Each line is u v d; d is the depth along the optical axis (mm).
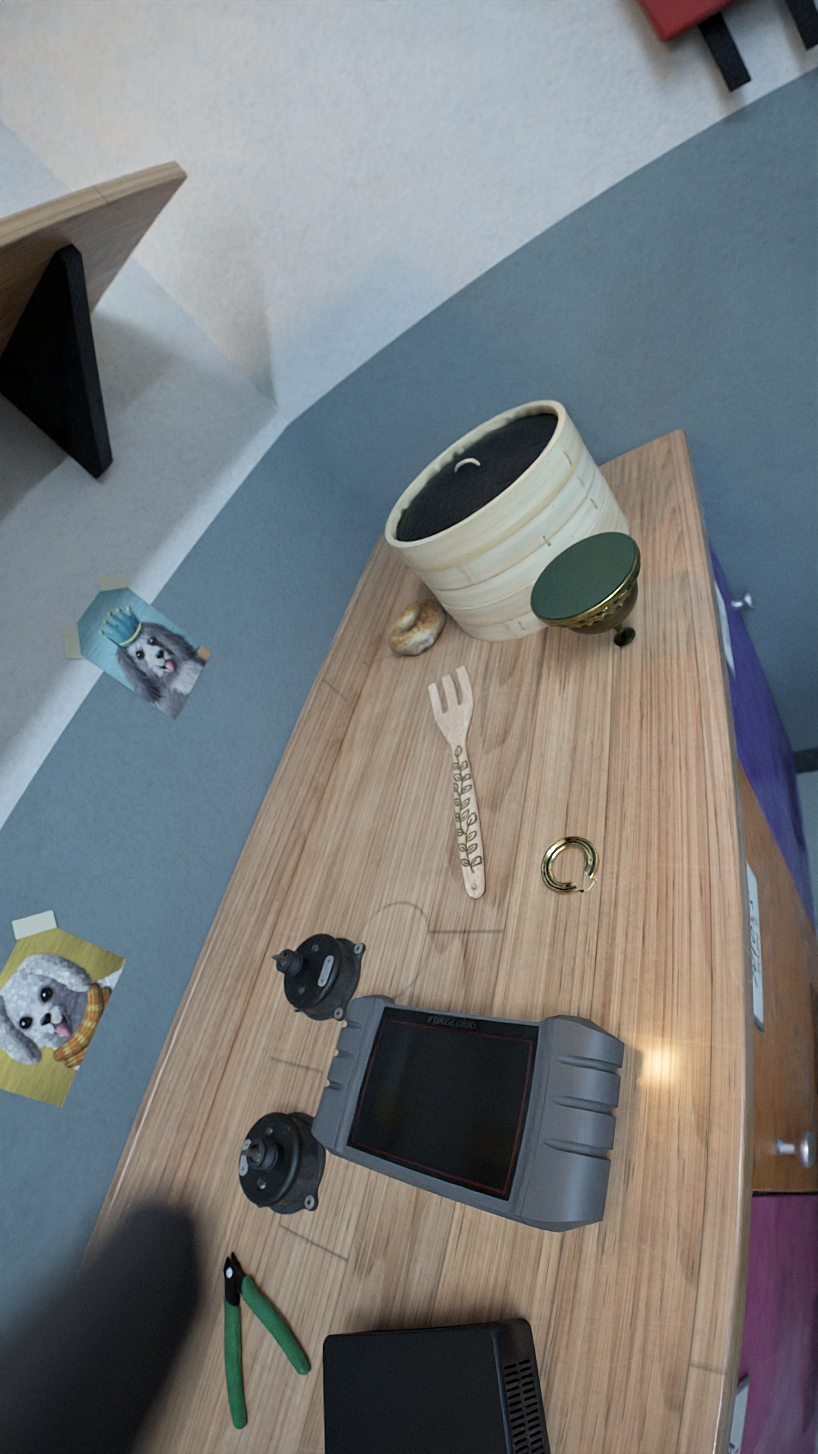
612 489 743
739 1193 258
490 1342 247
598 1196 280
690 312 624
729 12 384
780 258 549
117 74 518
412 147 551
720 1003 325
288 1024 539
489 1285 299
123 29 477
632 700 513
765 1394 345
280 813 685
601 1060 319
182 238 673
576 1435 222
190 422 726
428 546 607
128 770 572
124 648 595
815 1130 645
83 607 569
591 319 662
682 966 353
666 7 376
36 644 525
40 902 478
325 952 525
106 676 574
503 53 461
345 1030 445
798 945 729
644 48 429
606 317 655
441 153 551
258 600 754
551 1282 282
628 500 704
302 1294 359
